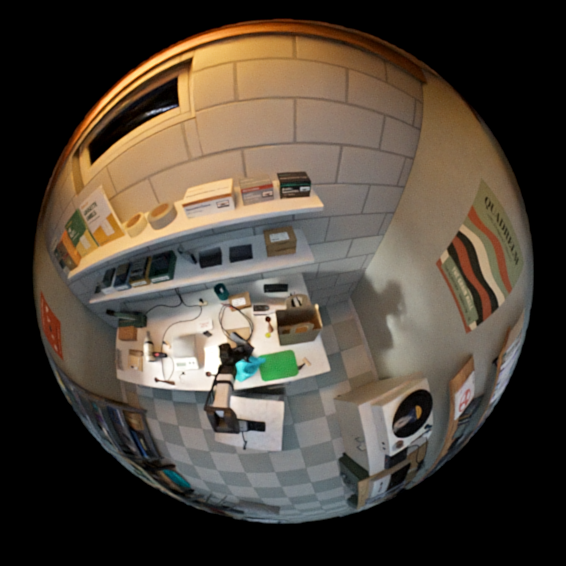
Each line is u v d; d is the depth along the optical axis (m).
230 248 0.857
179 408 1.269
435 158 0.508
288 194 0.614
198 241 0.891
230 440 0.660
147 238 0.545
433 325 0.760
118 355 0.866
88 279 0.791
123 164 0.415
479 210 0.346
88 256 0.524
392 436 0.474
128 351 0.906
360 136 0.578
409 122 0.474
